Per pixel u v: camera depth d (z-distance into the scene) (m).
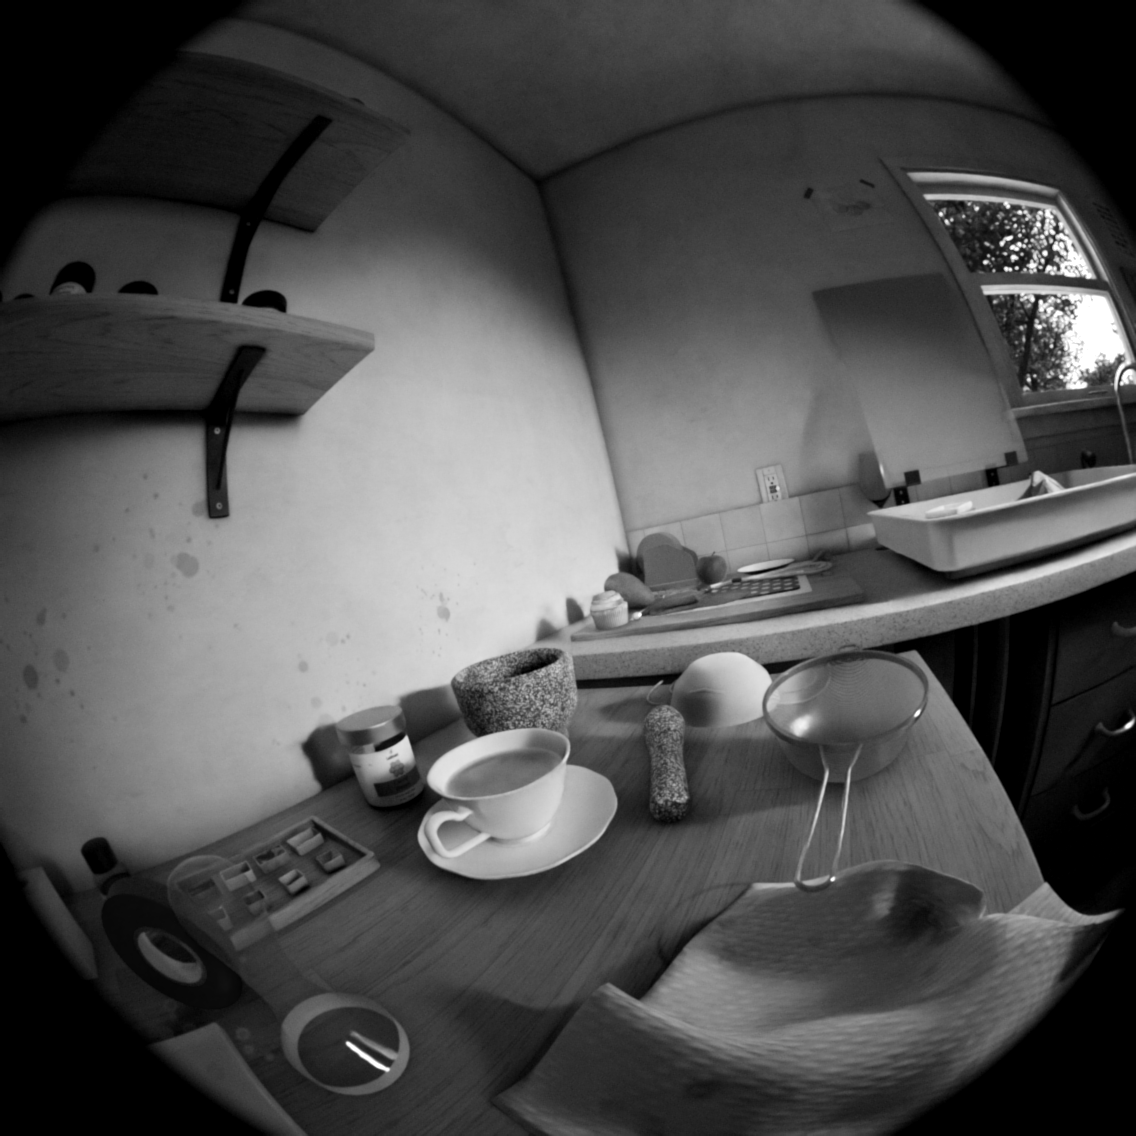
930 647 0.399
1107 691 0.215
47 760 0.094
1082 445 0.494
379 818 0.310
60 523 0.154
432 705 0.541
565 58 0.585
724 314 0.996
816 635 0.451
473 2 0.302
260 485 0.372
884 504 0.867
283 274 0.385
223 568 0.324
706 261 0.988
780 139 0.766
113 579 0.209
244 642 0.333
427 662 0.550
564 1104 0.055
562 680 0.404
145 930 0.054
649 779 0.322
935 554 0.410
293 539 0.405
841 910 0.110
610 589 0.801
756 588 0.704
